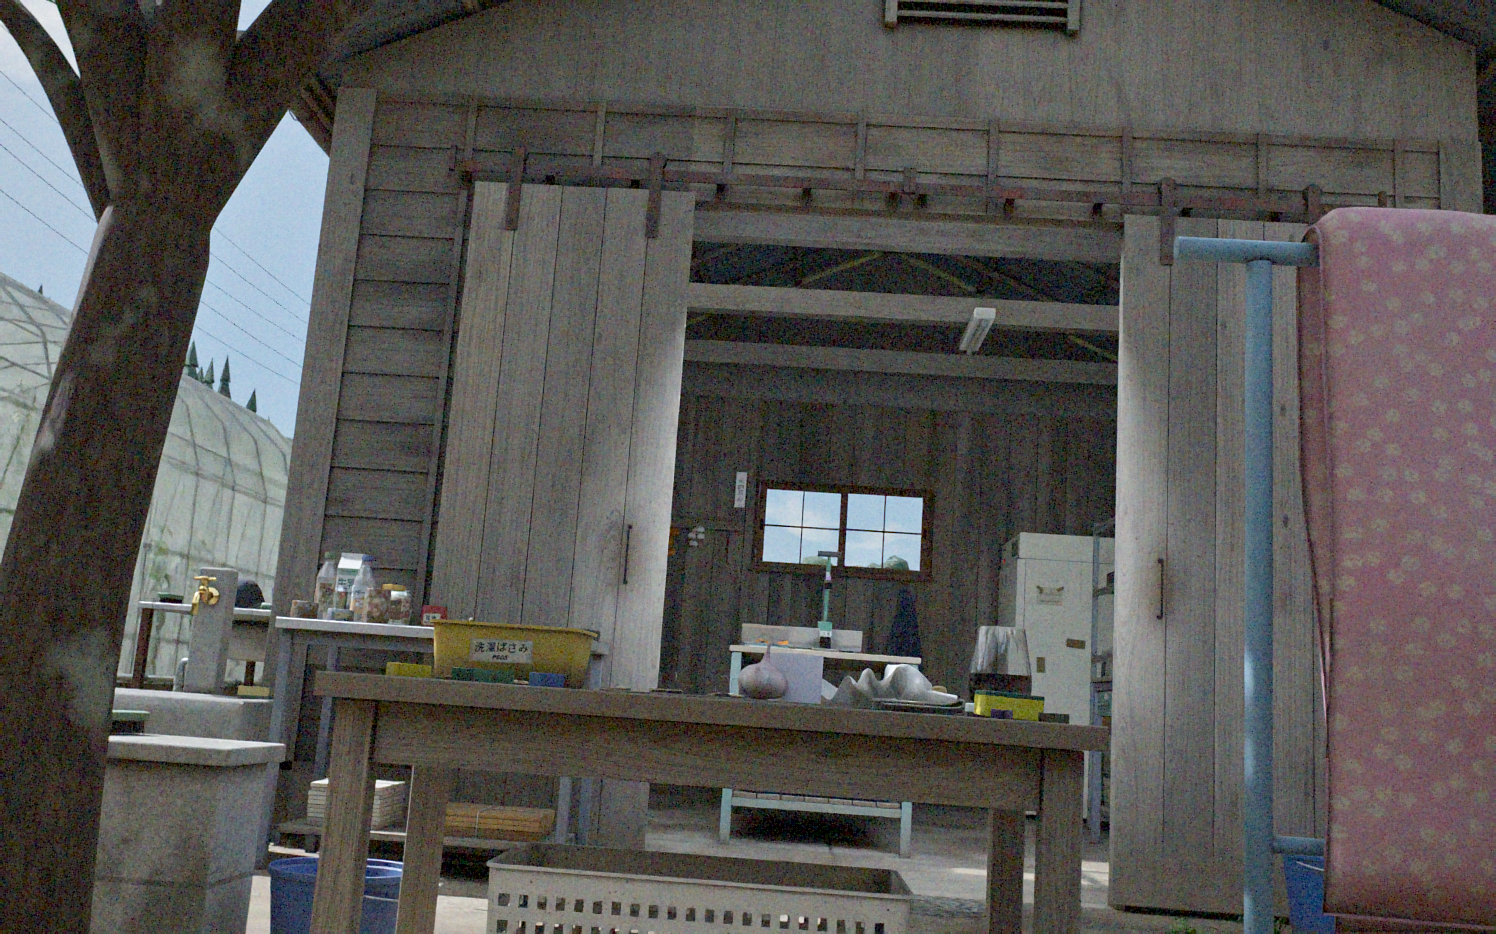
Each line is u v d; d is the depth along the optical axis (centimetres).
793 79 488.9
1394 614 168.3
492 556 453.4
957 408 944.4
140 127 184.9
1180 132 478.6
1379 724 167.9
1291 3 486.4
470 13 500.8
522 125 489.5
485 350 466.5
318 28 187.4
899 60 488.6
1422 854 162.8
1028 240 599.6
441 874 404.0
